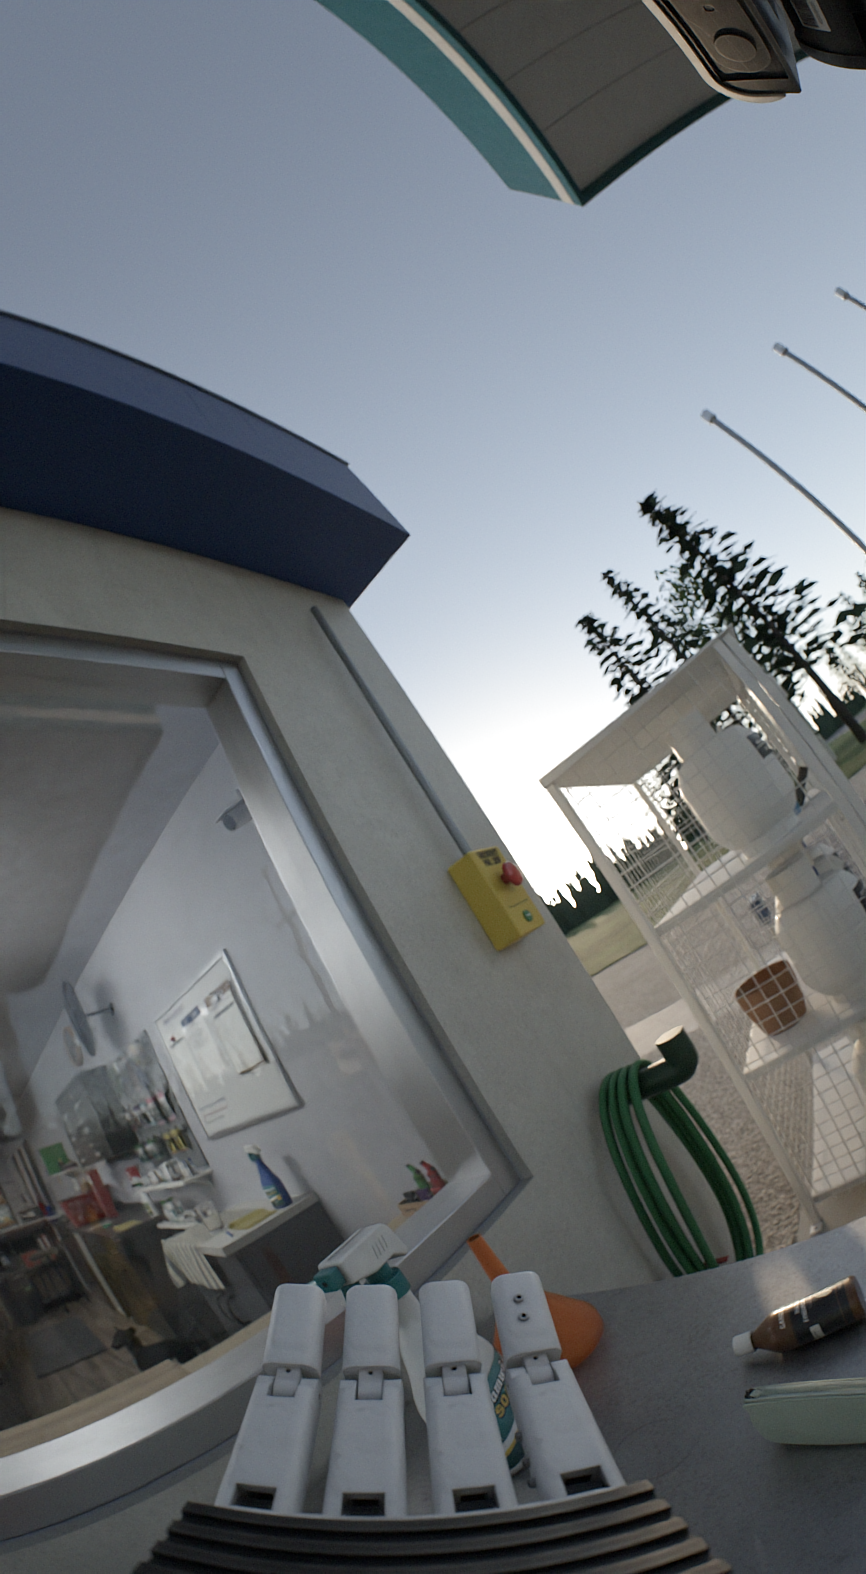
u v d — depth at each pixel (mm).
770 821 1330
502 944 1040
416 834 1130
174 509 1115
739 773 1364
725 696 2038
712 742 1434
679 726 1522
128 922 2405
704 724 1482
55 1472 141
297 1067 1658
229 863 1839
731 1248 859
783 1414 121
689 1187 927
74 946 2567
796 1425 111
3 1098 4813
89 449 873
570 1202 722
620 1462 170
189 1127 2178
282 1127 1732
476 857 1088
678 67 987
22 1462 143
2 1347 1805
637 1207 752
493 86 1147
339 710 1243
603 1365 300
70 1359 1888
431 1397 72
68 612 831
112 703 1425
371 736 1264
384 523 1500
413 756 1338
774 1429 120
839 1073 1631
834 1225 982
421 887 1027
